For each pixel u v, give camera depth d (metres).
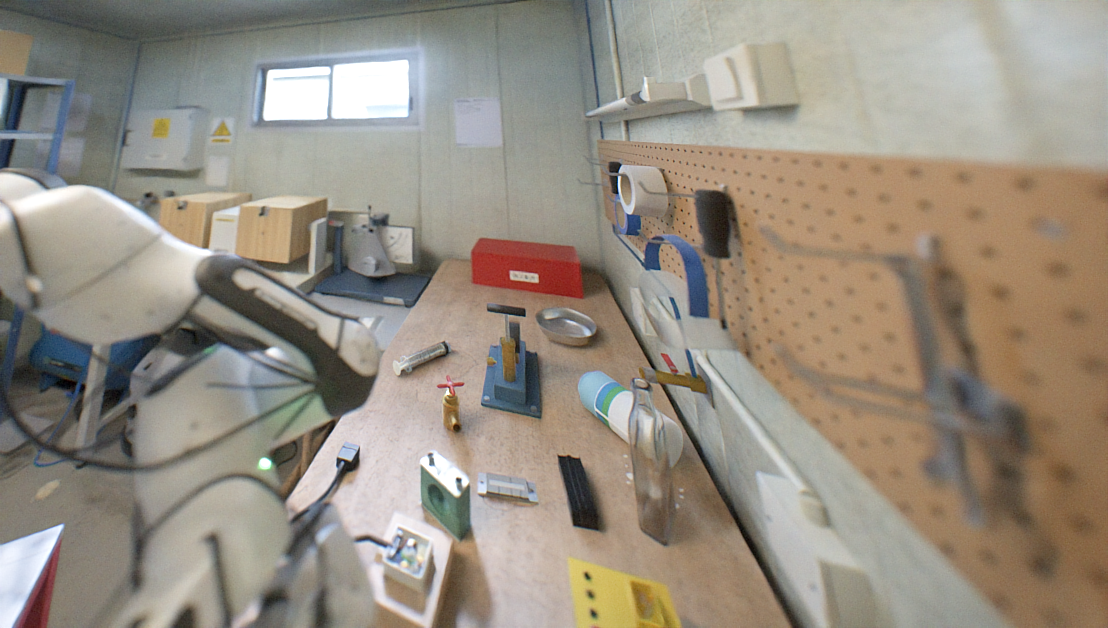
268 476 0.282
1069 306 0.157
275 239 1.328
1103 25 0.157
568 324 0.941
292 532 0.291
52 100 1.957
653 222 0.687
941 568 0.240
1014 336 0.176
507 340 0.715
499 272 1.197
